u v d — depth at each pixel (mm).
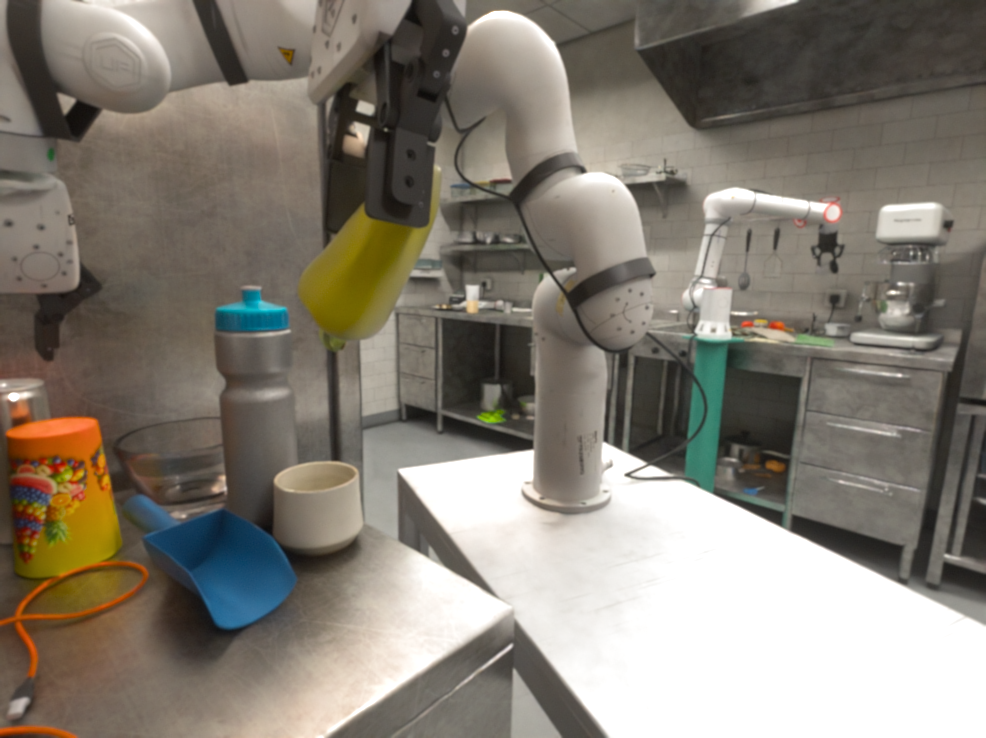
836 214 2225
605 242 570
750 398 3031
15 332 598
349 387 933
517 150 618
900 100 2432
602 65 3396
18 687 336
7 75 391
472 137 4215
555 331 683
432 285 4260
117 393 679
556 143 607
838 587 537
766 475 2631
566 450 692
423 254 4150
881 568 2194
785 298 2849
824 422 2177
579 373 676
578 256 574
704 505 723
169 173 688
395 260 280
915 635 467
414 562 505
